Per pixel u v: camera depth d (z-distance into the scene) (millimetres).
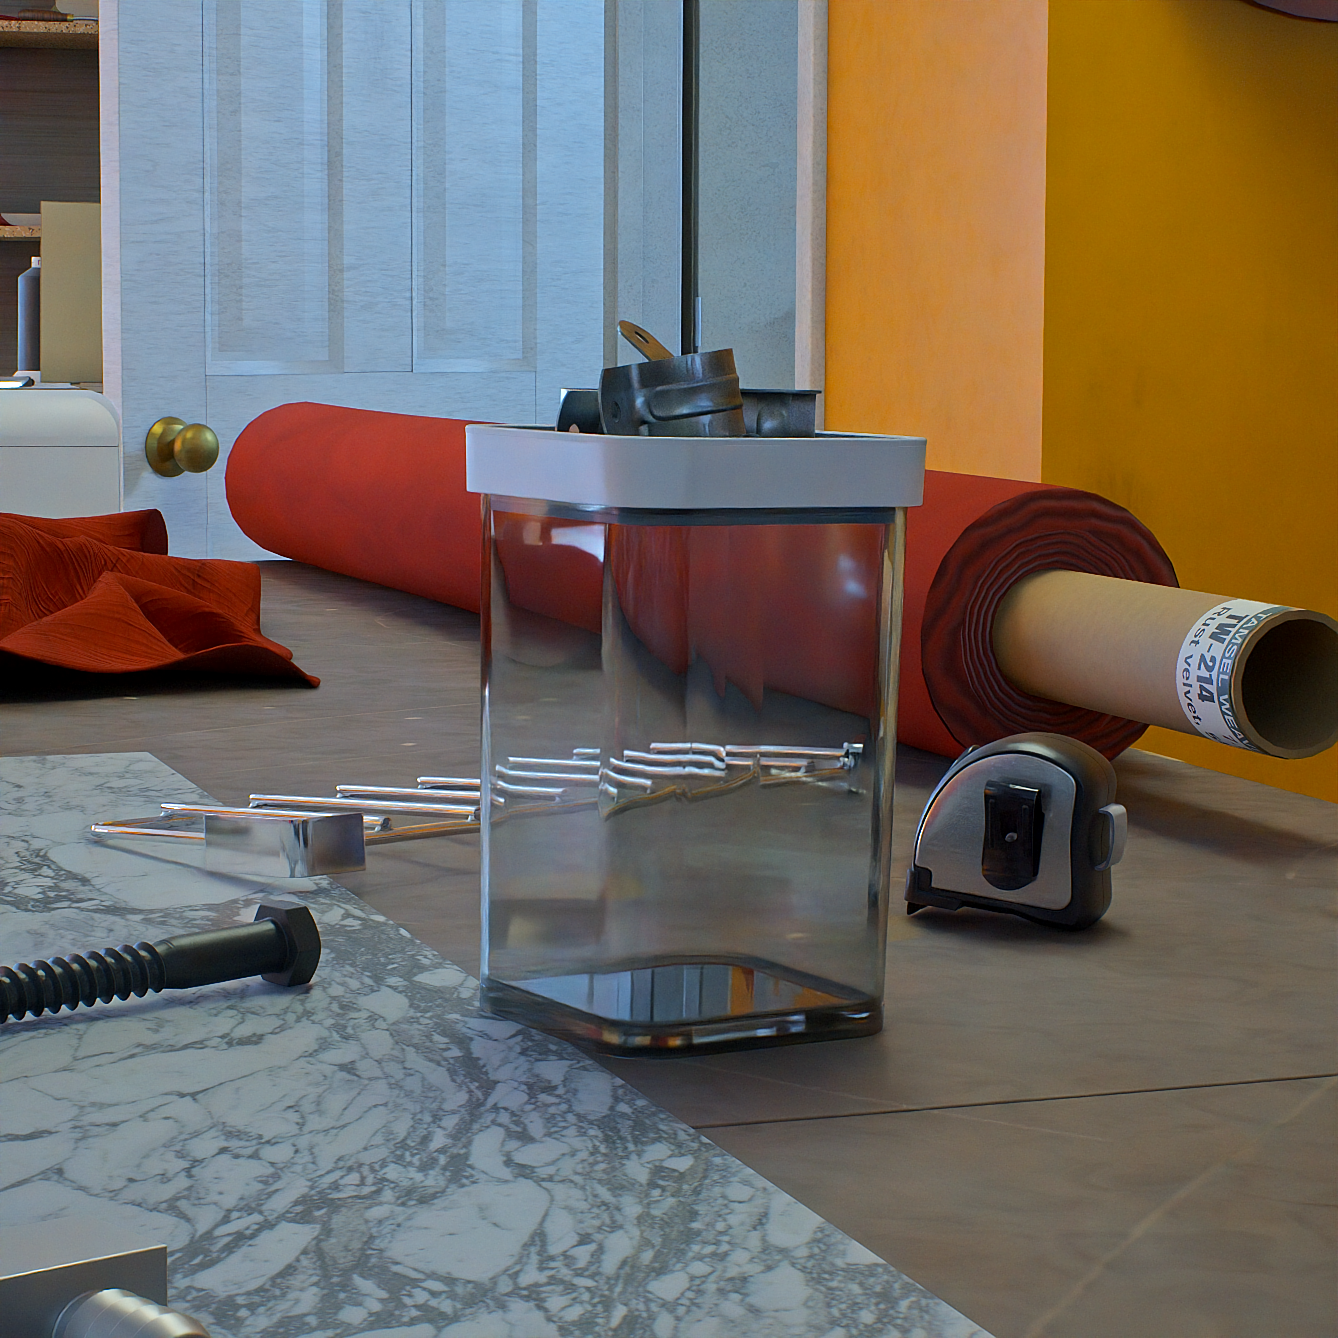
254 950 988
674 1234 733
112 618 1819
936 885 1118
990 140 2933
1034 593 1438
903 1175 791
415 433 2323
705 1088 879
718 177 4102
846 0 3235
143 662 1812
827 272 3304
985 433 2962
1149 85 2853
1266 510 2933
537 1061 903
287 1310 675
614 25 4028
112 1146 808
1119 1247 730
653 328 4084
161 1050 913
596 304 4010
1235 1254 725
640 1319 671
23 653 1731
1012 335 2902
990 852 1105
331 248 3720
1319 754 2976
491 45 3860
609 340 4067
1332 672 1295
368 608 2304
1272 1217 755
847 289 3256
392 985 1004
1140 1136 830
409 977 1016
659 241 4075
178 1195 763
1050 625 1410
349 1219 744
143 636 1827
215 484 3622
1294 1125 841
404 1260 712
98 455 2914
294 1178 779
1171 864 1243
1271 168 2900
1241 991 1009
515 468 927
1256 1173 794
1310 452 2942
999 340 2928
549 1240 728
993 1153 812
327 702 1747
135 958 964
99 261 4205
